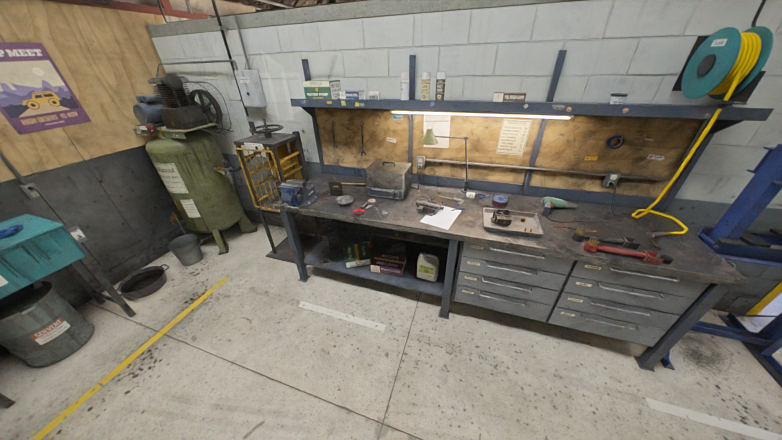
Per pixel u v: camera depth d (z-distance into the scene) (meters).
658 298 1.447
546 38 1.611
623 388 1.652
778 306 2.146
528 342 1.944
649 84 1.564
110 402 1.652
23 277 1.614
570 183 1.968
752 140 1.539
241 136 2.837
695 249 1.484
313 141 2.562
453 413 1.563
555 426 1.492
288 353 1.917
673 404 1.565
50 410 1.616
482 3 1.621
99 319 2.214
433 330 2.053
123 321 2.191
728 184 1.685
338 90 2.109
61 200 2.136
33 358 1.804
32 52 1.882
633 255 1.421
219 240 2.913
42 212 2.045
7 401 1.620
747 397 1.581
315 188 2.352
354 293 2.405
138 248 2.713
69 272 2.140
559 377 1.723
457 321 2.118
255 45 2.244
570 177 1.947
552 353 1.865
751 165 1.599
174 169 2.444
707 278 1.320
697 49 1.372
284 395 1.672
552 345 1.918
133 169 2.576
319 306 2.285
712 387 1.637
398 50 1.910
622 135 1.711
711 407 1.543
